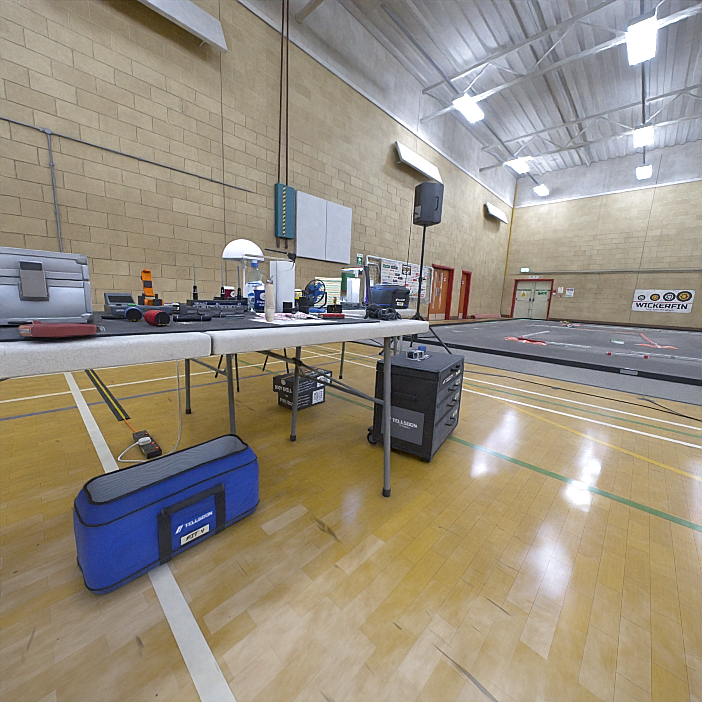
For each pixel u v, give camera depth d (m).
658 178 12.809
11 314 0.589
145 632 0.748
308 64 6.610
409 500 1.279
